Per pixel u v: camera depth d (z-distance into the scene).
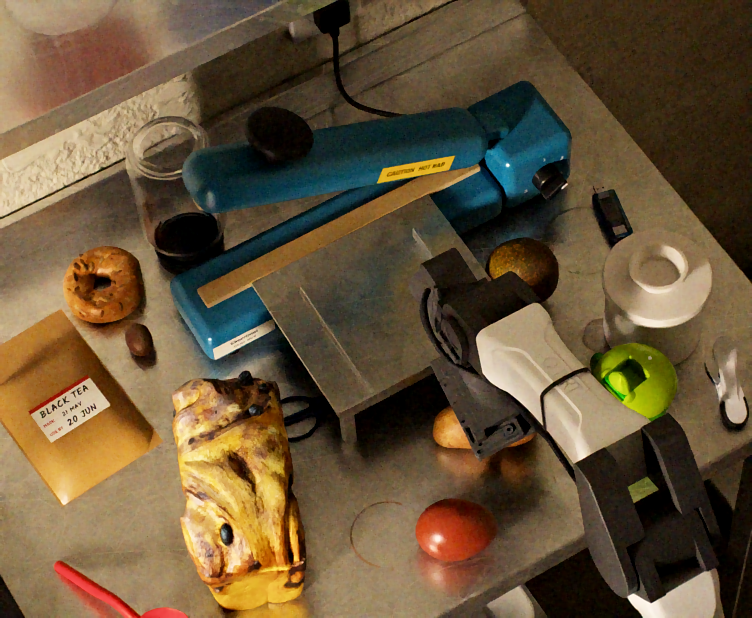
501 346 1.731
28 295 2.174
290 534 1.877
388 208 2.136
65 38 1.744
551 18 2.420
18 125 1.695
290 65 2.228
